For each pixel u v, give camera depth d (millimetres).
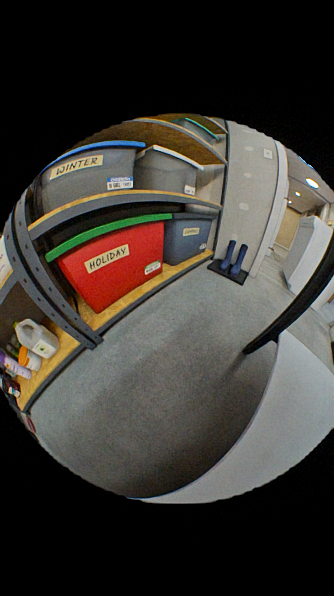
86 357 394
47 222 85
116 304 491
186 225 554
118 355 426
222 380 373
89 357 397
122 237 337
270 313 612
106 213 441
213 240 957
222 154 263
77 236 196
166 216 402
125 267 436
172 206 772
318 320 566
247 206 537
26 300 242
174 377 385
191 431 243
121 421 245
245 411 274
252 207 517
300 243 603
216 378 380
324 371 129
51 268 343
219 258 1045
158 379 377
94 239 256
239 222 677
